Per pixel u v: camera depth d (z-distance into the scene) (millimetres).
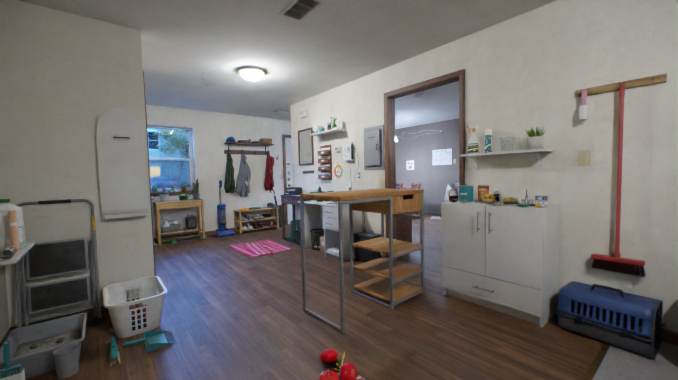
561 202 2330
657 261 1941
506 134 2617
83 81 2368
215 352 1928
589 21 2143
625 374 1635
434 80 3123
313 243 4517
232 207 6167
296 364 1787
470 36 2819
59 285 2230
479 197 2729
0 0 2081
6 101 2112
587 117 2133
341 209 2077
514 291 2257
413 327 2185
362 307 2533
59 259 2246
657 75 1888
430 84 3170
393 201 2454
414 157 8230
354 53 3198
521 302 2223
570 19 2227
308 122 5044
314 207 4745
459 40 2906
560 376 1631
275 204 6781
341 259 2089
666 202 1897
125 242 2565
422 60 3242
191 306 2630
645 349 1758
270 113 6138
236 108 5624
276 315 2423
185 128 5649
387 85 3646
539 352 1850
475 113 2820
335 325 2188
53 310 2295
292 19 2475
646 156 1956
